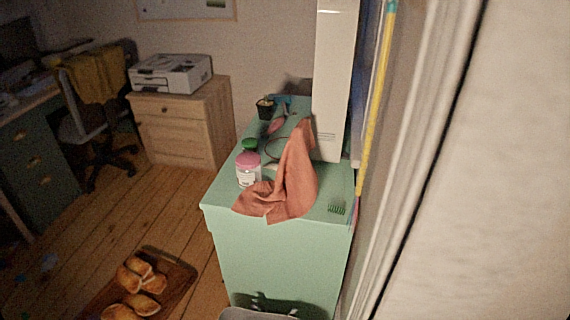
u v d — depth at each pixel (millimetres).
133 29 2036
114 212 1739
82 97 1476
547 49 184
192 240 1571
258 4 1778
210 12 1855
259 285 1036
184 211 1756
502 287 352
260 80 2079
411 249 333
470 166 254
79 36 2152
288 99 1359
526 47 188
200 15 1878
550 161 233
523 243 294
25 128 1385
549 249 329
